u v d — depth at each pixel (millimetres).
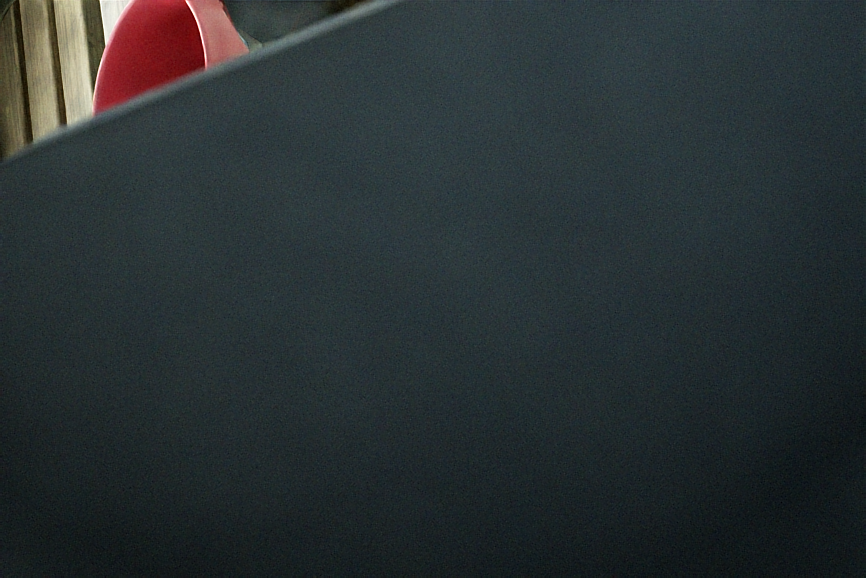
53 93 2092
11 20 2210
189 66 681
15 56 2188
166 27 667
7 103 2189
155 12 660
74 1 2076
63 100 2092
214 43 609
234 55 611
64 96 2068
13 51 2193
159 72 677
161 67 676
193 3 618
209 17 615
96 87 667
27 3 2177
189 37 674
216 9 621
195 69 683
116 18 889
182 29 671
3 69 2210
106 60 666
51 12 2139
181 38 673
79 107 2033
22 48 2196
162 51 674
